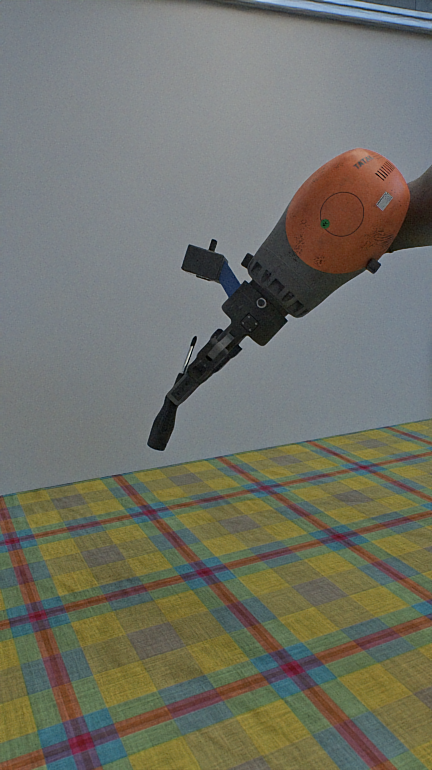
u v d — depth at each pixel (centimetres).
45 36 102.9
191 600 78.8
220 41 115.6
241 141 121.1
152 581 83.5
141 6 108.5
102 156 110.5
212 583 82.6
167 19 110.7
